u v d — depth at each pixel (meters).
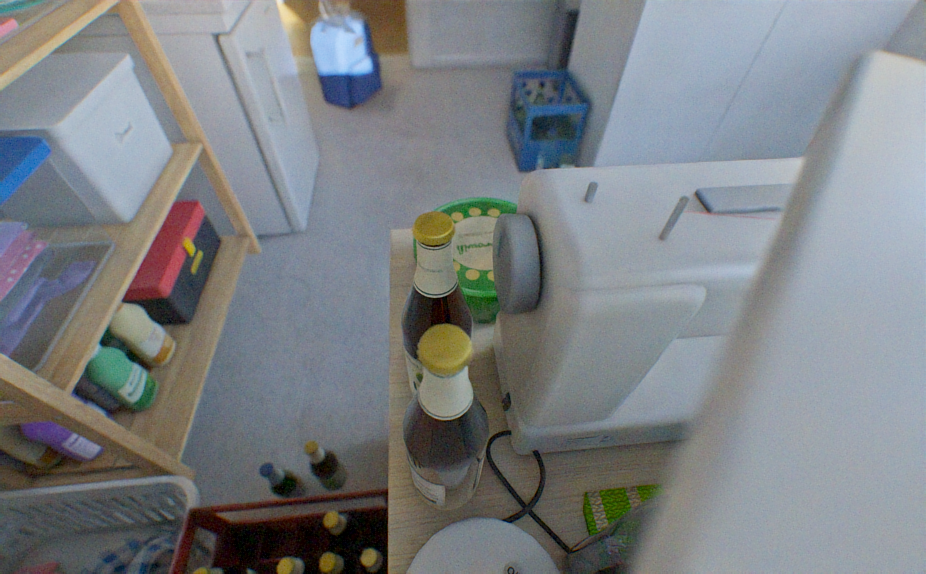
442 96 2.535
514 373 0.388
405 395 0.480
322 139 2.203
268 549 0.971
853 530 0.051
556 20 2.500
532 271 0.269
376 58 2.356
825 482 0.054
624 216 0.267
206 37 1.122
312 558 0.863
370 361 1.349
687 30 1.434
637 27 1.414
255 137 1.368
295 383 1.295
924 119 0.114
